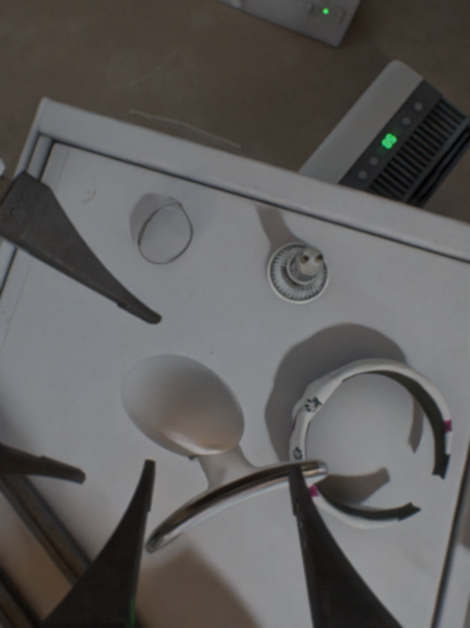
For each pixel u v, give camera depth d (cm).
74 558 44.3
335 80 162.7
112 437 47.8
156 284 49.9
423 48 166.1
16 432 47.3
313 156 107.2
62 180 50.6
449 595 47.9
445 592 48.1
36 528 44.4
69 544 44.5
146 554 46.6
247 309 50.1
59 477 21.0
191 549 46.9
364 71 163.7
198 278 50.2
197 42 161.4
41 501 45.9
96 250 49.9
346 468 48.8
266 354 49.7
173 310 49.7
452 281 51.8
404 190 106.4
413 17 167.3
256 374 49.4
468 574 48.2
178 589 46.4
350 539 47.9
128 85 158.1
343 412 49.4
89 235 50.1
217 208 51.2
